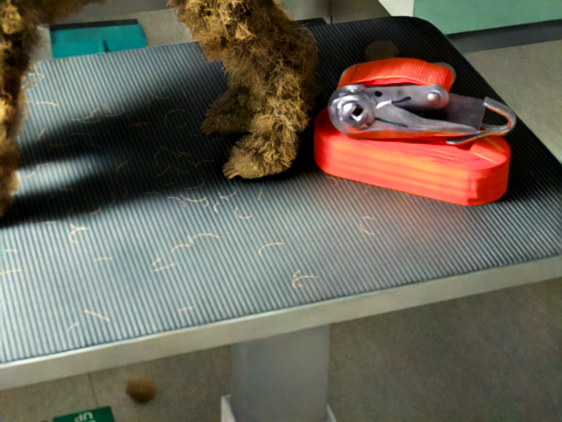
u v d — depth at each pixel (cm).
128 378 258.8
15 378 137.2
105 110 180.6
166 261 151.9
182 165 169.4
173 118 179.4
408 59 166.6
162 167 168.8
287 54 159.8
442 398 257.2
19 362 136.7
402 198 164.8
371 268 152.2
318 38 201.3
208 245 154.8
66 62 191.9
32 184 164.4
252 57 157.0
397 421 251.3
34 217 158.4
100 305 144.6
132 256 152.5
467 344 271.3
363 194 165.2
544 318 279.4
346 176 167.9
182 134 175.9
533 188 167.8
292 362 184.9
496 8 370.7
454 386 260.2
